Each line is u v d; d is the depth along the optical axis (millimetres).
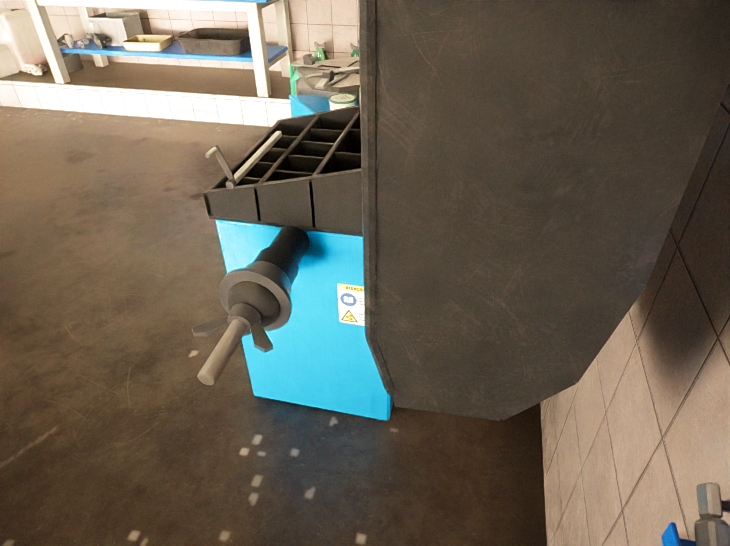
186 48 3788
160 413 1731
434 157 475
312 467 1560
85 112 4129
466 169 474
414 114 455
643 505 768
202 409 1741
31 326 2090
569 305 536
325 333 1494
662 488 711
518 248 510
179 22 4214
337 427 1675
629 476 840
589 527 1017
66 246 2561
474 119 445
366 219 528
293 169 1430
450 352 617
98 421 1708
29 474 1556
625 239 478
